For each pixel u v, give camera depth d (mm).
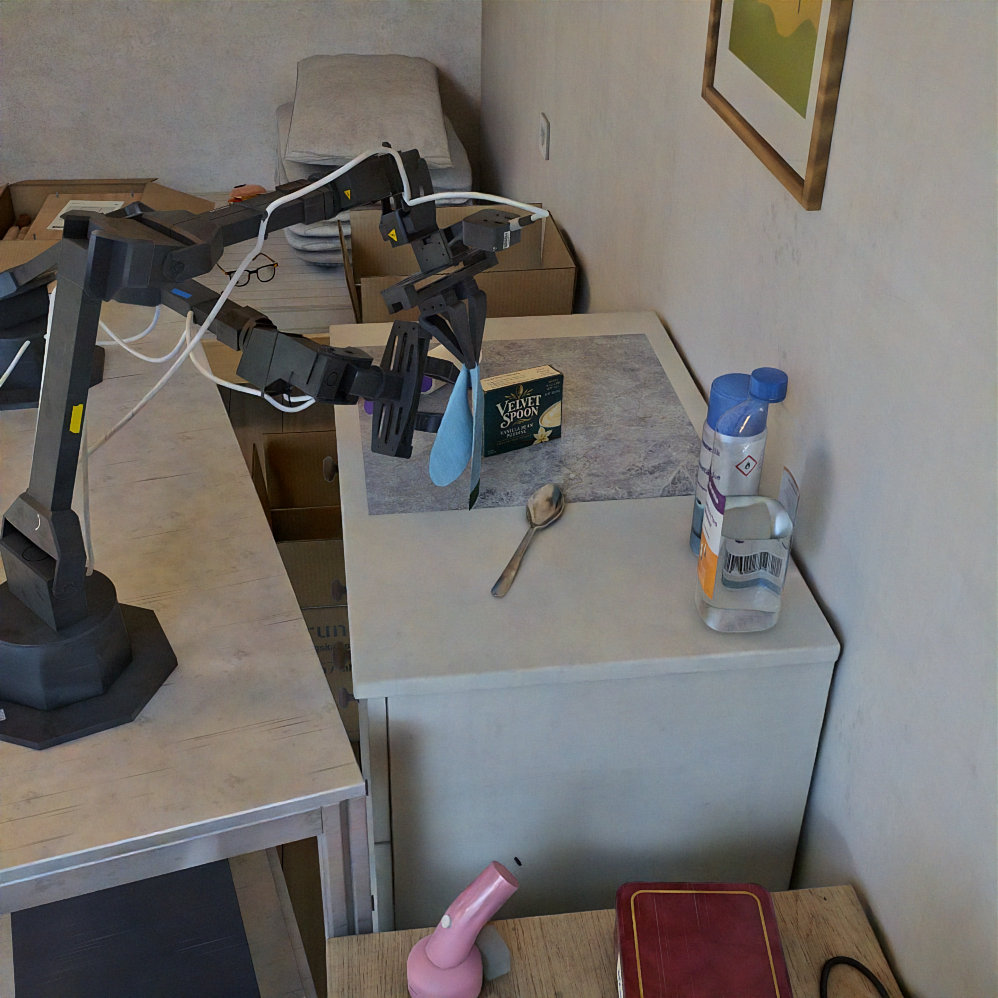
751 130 1475
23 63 3667
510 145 3365
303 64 3564
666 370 1772
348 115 3161
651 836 1411
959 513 1062
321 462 2543
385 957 1214
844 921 1258
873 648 1251
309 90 3275
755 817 1417
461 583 1360
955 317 1049
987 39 974
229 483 1560
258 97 3807
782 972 1127
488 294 2428
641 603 1337
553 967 1208
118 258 1094
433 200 1325
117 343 1705
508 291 2430
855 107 1217
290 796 1138
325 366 1352
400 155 1307
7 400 1702
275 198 1236
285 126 3447
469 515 1467
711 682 1300
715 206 1664
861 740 1294
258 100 3812
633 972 1124
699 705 1315
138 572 1408
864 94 1196
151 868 1122
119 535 1465
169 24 3665
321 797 1144
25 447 1621
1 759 1169
